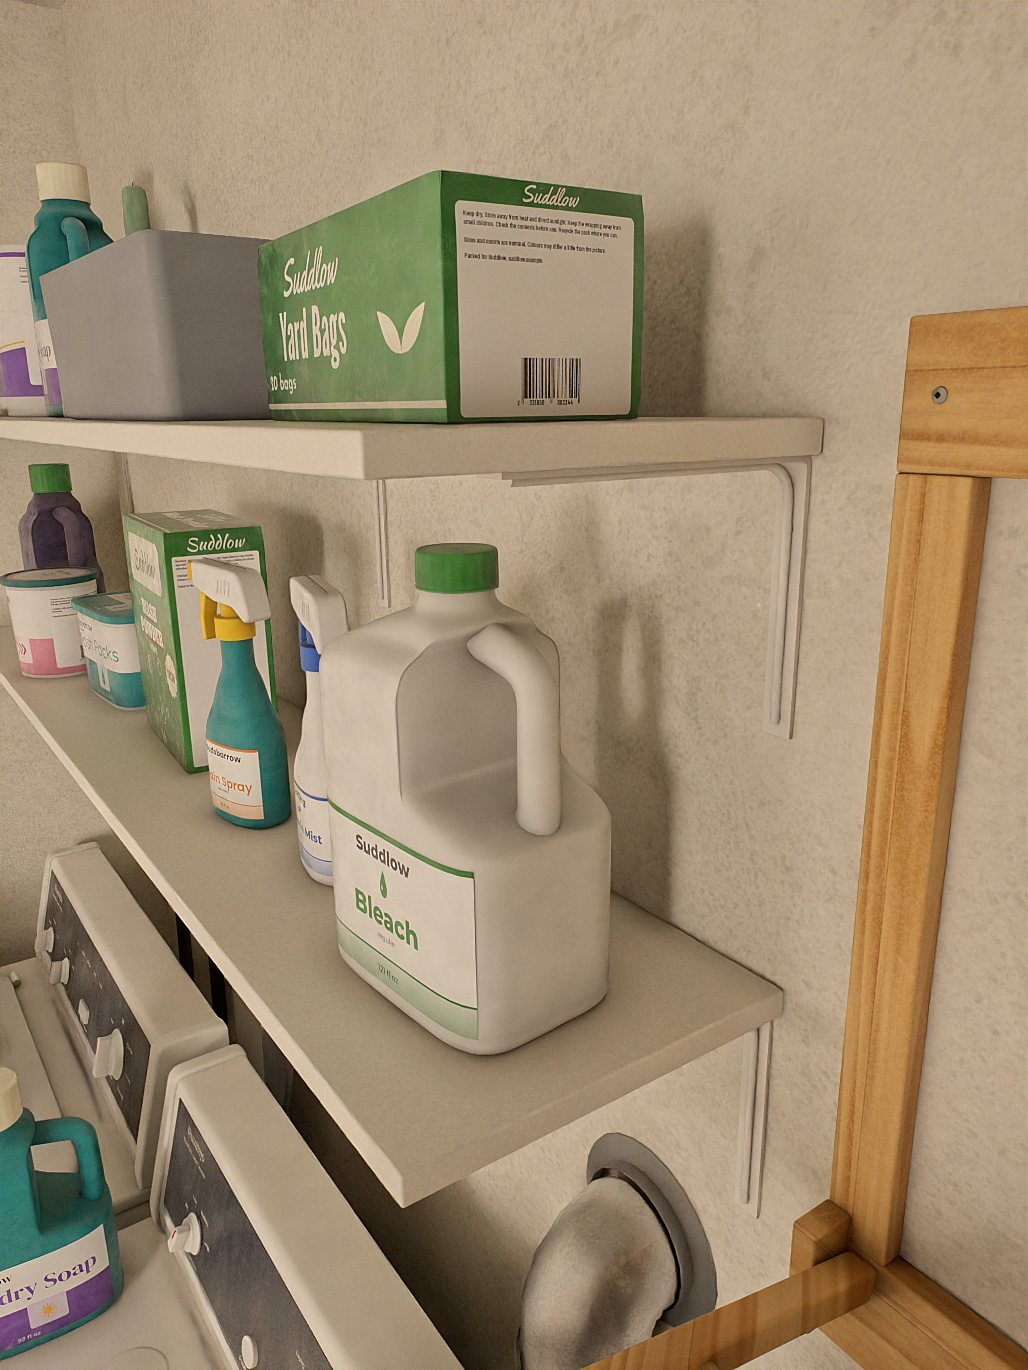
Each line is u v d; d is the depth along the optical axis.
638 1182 0.759
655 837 0.695
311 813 0.739
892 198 0.471
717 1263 0.719
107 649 1.186
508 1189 0.971
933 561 0.465
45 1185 1.073
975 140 0.434
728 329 0.565
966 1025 0.514
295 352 0.589
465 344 0.445
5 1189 0.983
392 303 0.474
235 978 0.647
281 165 1.000
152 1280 1.118
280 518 1.159
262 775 0.841
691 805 0.659
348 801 0.592
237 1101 1.125
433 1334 0.840
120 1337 1.050
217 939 0.681
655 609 0.655
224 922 0.703
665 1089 0.735
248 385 0.705
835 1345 0.633
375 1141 0.492
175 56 1.185
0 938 1.805
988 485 0.451
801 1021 0.610
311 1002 0.607
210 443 0.512
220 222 1.157
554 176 0.665
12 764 1.751
